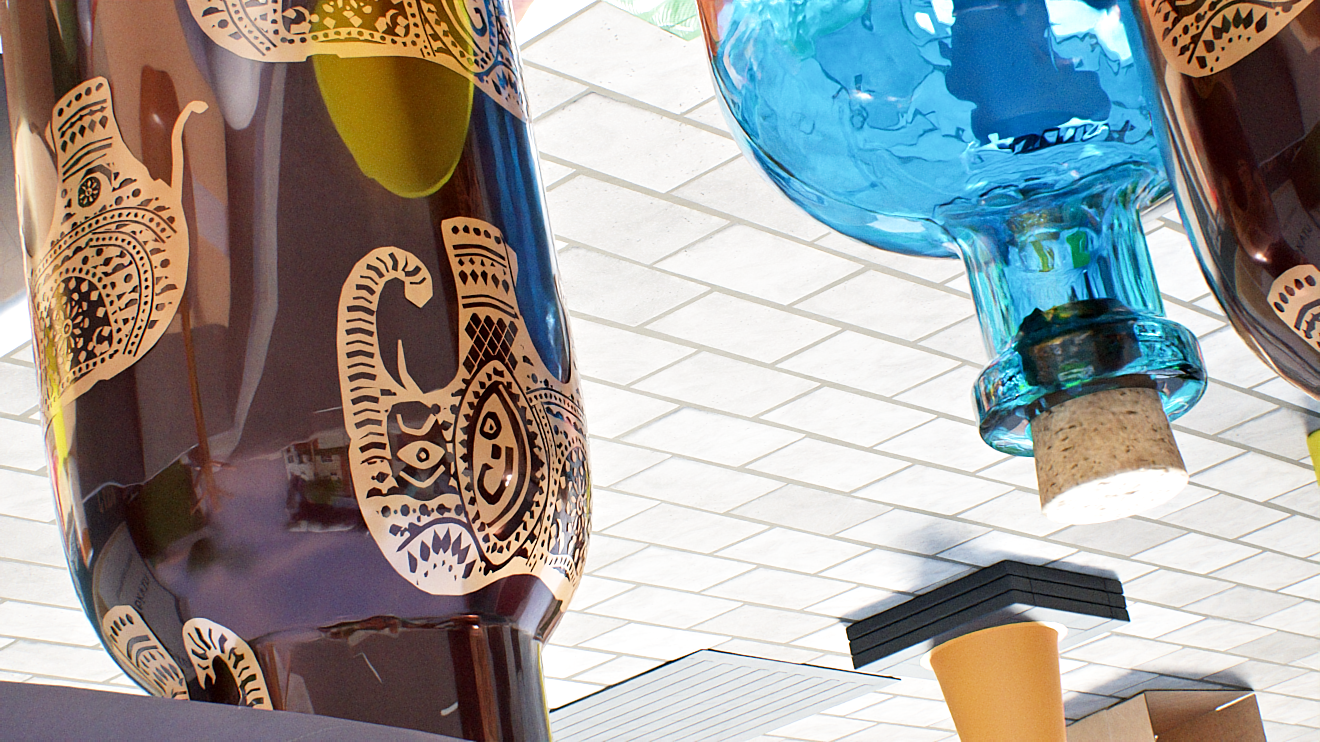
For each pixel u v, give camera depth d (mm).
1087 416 422
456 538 360
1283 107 335
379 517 356
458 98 384
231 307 362
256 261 363
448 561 360
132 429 363
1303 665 4602
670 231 2615
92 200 375
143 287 366
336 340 360
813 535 3512
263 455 355
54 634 3350
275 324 360
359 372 359
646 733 4220
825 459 3263
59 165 381
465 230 375
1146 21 358
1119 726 4573
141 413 362
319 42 376
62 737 77
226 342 360
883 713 4372
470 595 364
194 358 361
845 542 3561
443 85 383
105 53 380
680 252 2666
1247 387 3297
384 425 358
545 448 372
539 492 370
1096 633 3935
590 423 3026
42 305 382
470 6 394
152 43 377
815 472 3298
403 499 357
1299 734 5078
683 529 3399
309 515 355
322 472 355
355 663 356
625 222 2582
